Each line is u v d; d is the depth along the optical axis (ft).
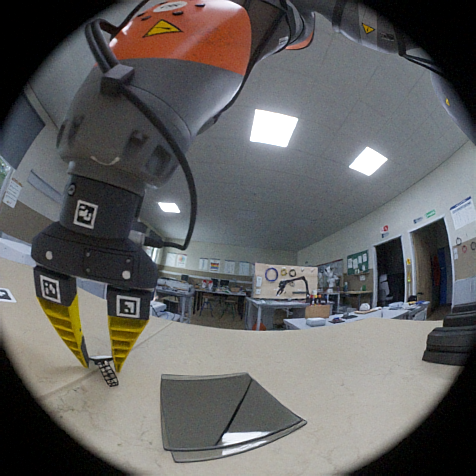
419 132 2.939
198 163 8.857
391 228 8.796
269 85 4.034
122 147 0.169
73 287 0.236
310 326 2.938
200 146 7.500
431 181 4.504
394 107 2.802
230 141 7.108
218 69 0.212
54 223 0.174
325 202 11.474
